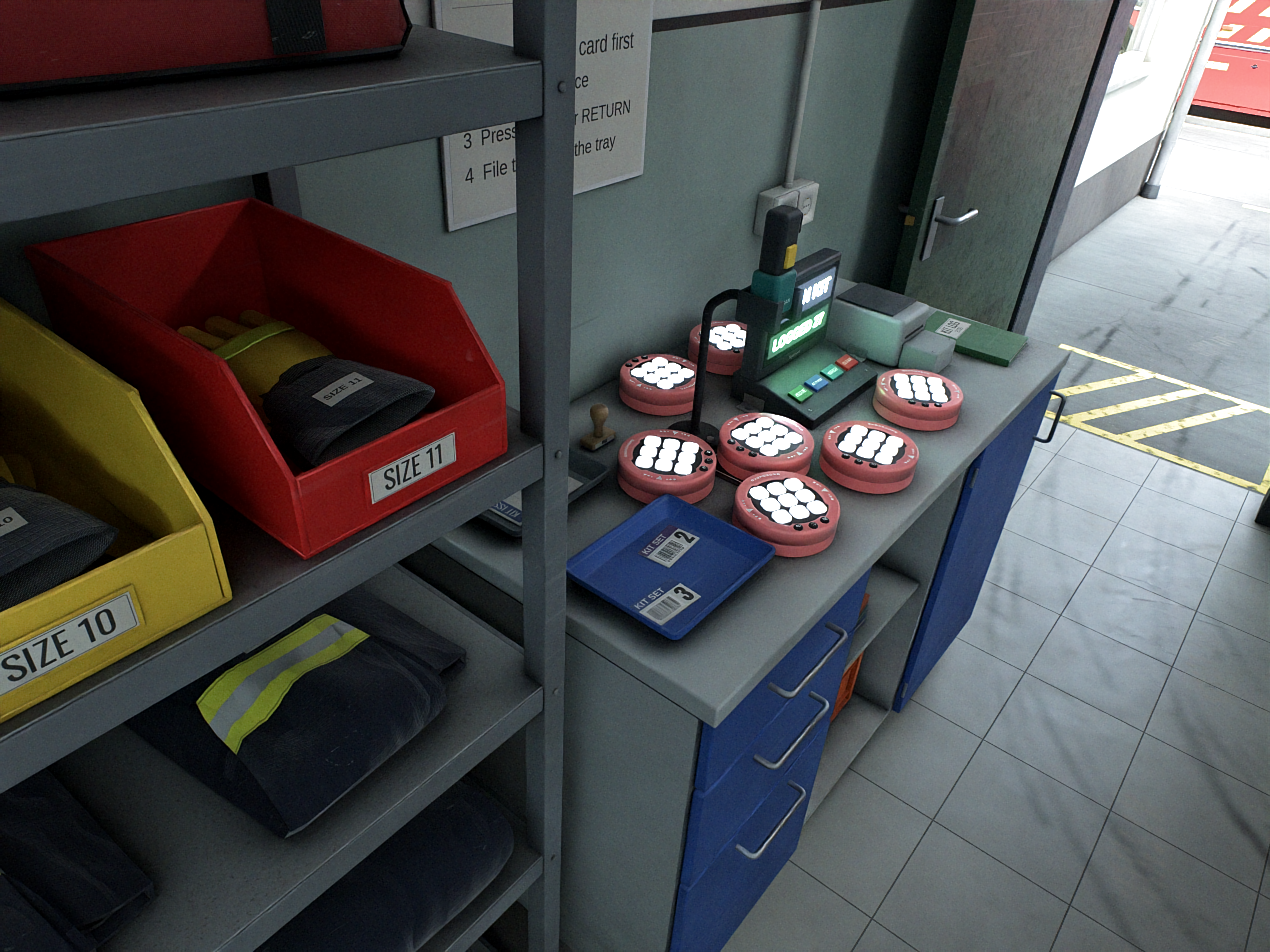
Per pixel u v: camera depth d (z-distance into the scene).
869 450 1.488
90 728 0.601
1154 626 2.601
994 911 1.851
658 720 1.162
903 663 2.035
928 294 2.507
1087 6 2.519
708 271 1.876
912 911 1.839
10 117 0.462
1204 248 5.433
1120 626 2.592
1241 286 4.935
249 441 0.680
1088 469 3.285
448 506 0.797
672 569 1.278
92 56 0.502
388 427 0.789
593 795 1.351
